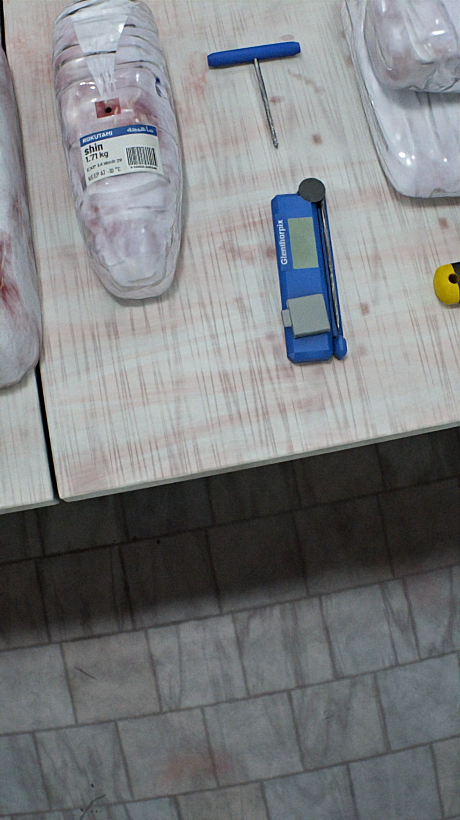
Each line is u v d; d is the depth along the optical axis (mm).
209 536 1541
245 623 1511
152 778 1455
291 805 1444
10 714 1477
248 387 721
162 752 1465
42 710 1479
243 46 787
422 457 1568
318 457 1569
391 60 669
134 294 710
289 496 1555
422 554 1533
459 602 1516
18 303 665
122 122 675
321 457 1569
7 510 713
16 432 714
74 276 740
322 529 1543
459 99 726
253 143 765
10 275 660
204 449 711
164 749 1466
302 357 710
